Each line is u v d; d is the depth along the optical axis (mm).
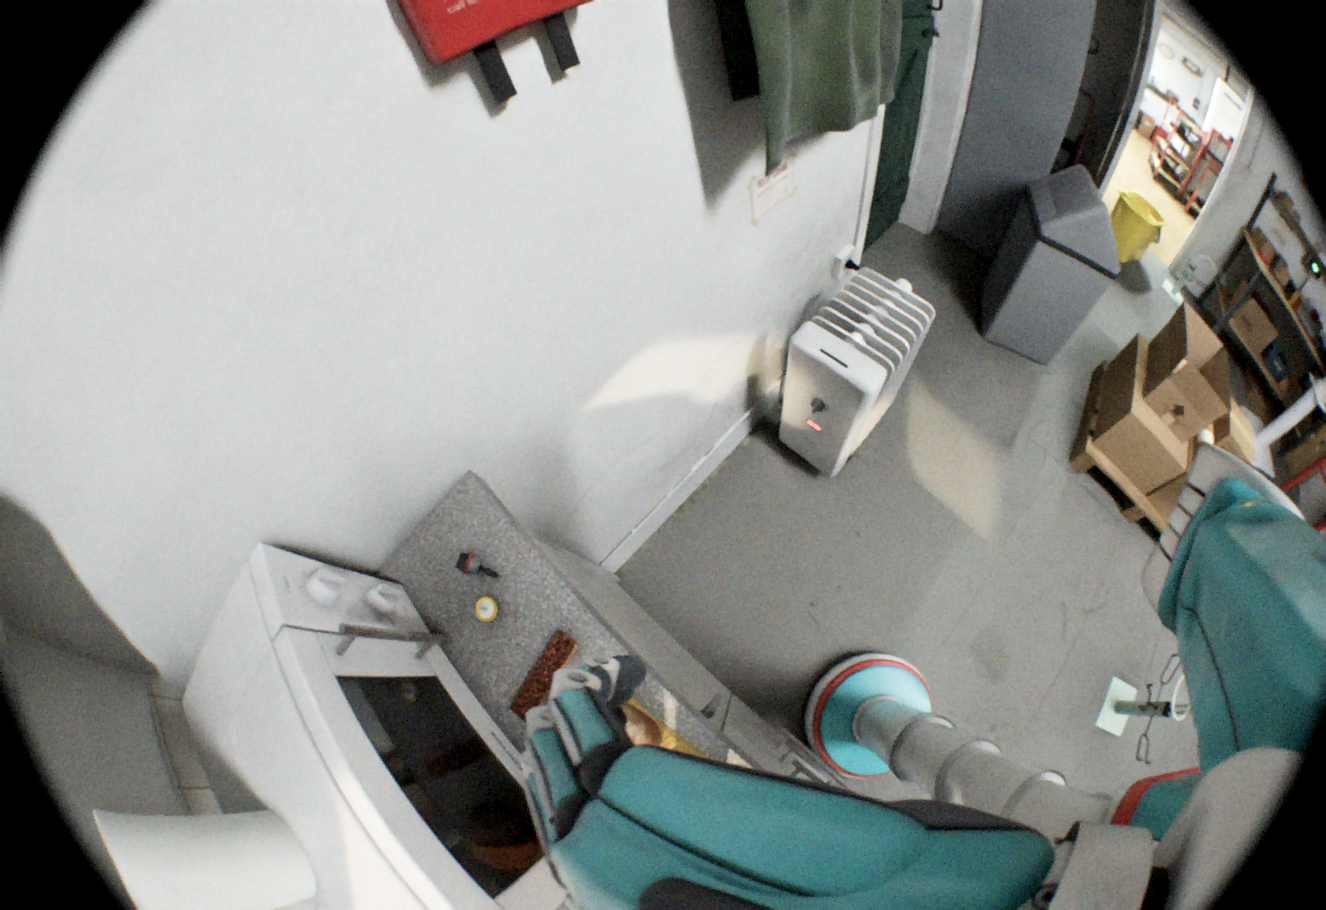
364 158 261
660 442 1092
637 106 423
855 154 844
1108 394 1124
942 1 656
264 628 279
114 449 172
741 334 1040
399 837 200
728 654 1275
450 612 538
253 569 309
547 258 507
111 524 183
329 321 340
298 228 255
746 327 1035
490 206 399
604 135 428
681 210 614
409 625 483
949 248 1732
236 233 206
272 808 204
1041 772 301
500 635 515
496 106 315
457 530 584
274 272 261
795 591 1312
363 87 208
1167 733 671
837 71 444
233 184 175
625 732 58
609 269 598
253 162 178
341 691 286
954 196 1546
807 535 1371
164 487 245
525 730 462
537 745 71
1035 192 970
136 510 215
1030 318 1260
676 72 413
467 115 302
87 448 137
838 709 1020
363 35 167
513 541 562
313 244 278
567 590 524
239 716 246
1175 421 783
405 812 228
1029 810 259
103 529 173
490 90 296
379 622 429
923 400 1468
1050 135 896
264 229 228
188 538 293
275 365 314
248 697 253
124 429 179
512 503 789
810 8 328
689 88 446
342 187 264
